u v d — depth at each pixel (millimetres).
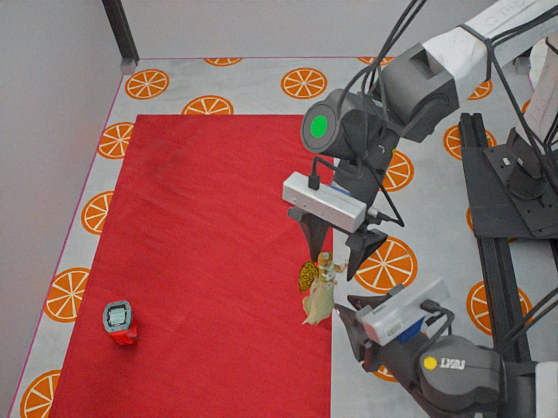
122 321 813
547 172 585
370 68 595
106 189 1064
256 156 1089
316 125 586
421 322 552
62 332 891
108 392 827
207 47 1255
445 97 585
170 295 919
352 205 568
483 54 571
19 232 847
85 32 1064
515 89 1160
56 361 862
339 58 1250
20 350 851
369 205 646
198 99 1197
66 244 993
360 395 804
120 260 965
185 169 1080
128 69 1244
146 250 975
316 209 583
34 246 892
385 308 533
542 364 514
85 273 955
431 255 935
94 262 966
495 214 921
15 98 828
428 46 594
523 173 884
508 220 913
